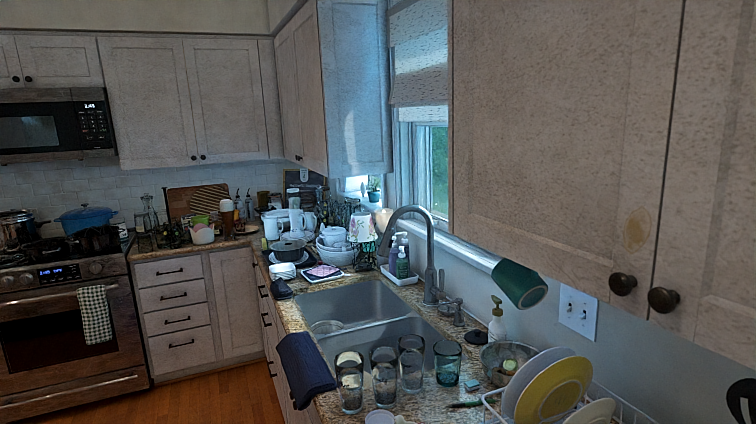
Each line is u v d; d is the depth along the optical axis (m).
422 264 1.903
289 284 1.935
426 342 1.633
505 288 0.913
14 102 2.304
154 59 2.578
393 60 1.831
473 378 1.205
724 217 0.468
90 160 2.819
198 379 2.801
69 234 2.602
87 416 2.493
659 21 0.500
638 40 0.526
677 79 0.489
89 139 2.464
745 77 0.434
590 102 0.609
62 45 2.392
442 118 1.542
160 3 2.509
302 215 2.510
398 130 1.946
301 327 1.538
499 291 1.397
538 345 1.254
